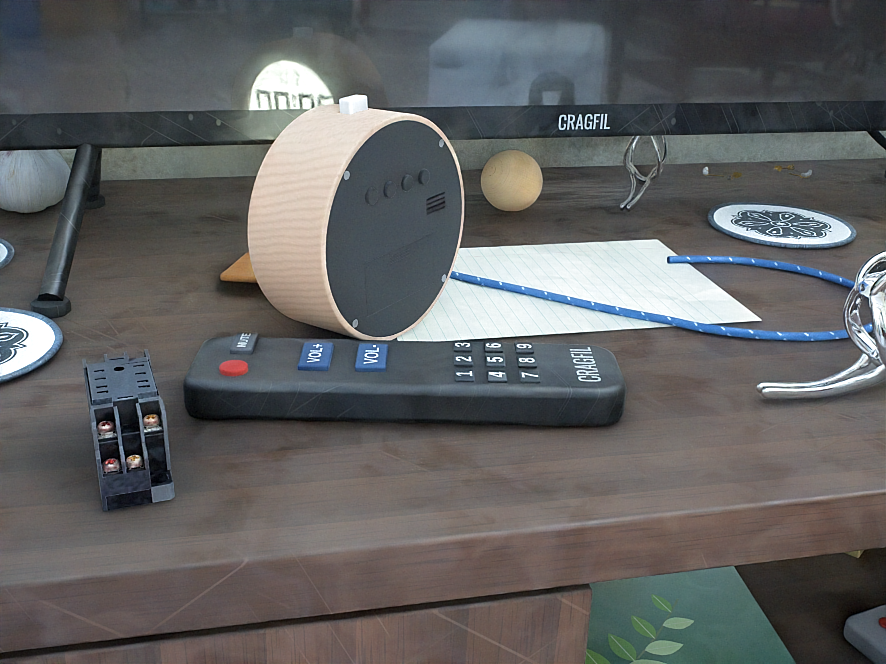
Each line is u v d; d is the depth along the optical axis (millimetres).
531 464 356
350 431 375
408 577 316
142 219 610
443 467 353
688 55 576
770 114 602
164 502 328
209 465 350
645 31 565
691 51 575
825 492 344
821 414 397
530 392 374
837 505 343
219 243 572
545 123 574
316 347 397
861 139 820
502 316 479
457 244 473
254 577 304
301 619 319
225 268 534
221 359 390
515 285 506
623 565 333
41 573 292
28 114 513
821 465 360
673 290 517
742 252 581
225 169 719
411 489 339
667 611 715
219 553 303
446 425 381
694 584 744
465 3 538
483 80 556
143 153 702
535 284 520
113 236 579
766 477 352
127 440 325
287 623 317
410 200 435
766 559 346
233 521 319
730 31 576
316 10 523
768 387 401
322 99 542
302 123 420
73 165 517
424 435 373
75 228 493
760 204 667
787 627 714
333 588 311
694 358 443
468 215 635
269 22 520
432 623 327
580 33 557
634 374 426
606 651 675
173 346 441
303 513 324
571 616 338
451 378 380
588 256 564
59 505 324
